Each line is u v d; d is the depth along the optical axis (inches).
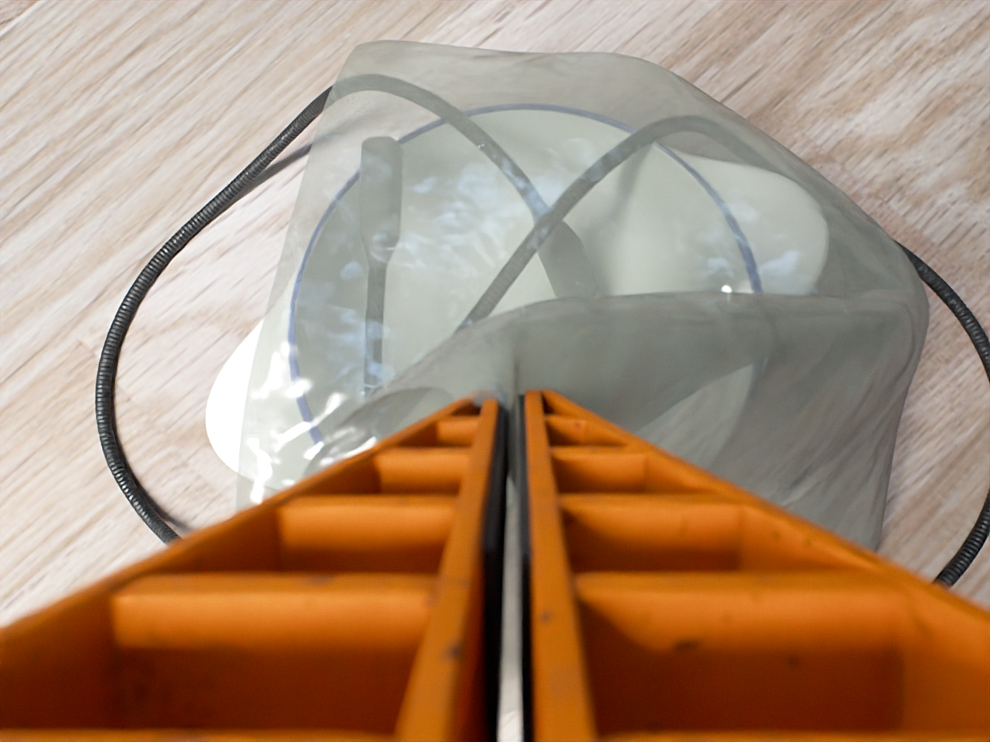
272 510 2.39
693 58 11.79
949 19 11.79
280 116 11.81
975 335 10.56
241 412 8.31
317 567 2.45
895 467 10.38
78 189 11.66
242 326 11.11
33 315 11.25
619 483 3.04
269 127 11.77
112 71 12.07
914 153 11.34
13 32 12.28
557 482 3.04
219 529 2.18
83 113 11.93
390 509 2.41
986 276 10.91
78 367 11.06
